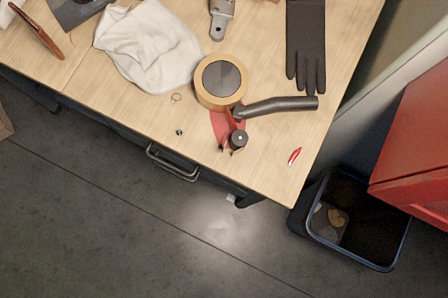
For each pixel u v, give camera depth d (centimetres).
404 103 58.9
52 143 154.9
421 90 54.6
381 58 68.9
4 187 149.9
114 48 67.8
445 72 49.4
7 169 151.6
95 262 145.6
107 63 70.5
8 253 144.5
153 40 71.7
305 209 122.9
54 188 150.9
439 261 152.6
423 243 153.8
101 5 70.5
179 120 68.8
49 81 69.1
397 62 59.0
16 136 154.7
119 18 71.0
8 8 67.9
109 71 70.2
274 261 149.2
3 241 145.4
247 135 63.3
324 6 74.2
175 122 68.7
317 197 111.3
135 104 69.0
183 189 153.6
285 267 149.0
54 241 146.5
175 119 68.8
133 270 145.7
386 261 112.1
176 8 73.8
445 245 154.1
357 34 74.6
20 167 152.0
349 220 153.1
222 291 145.7
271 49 72.9
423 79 55.9
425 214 53.0
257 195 93.5
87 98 68.8
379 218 129.6
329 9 75.5
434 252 153.3
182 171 78.4
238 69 70.0
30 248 145.4
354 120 84.2
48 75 69.4
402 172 47.7
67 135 155.9
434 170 40.7
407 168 46.9
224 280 146.7
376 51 75.9
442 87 48.2
